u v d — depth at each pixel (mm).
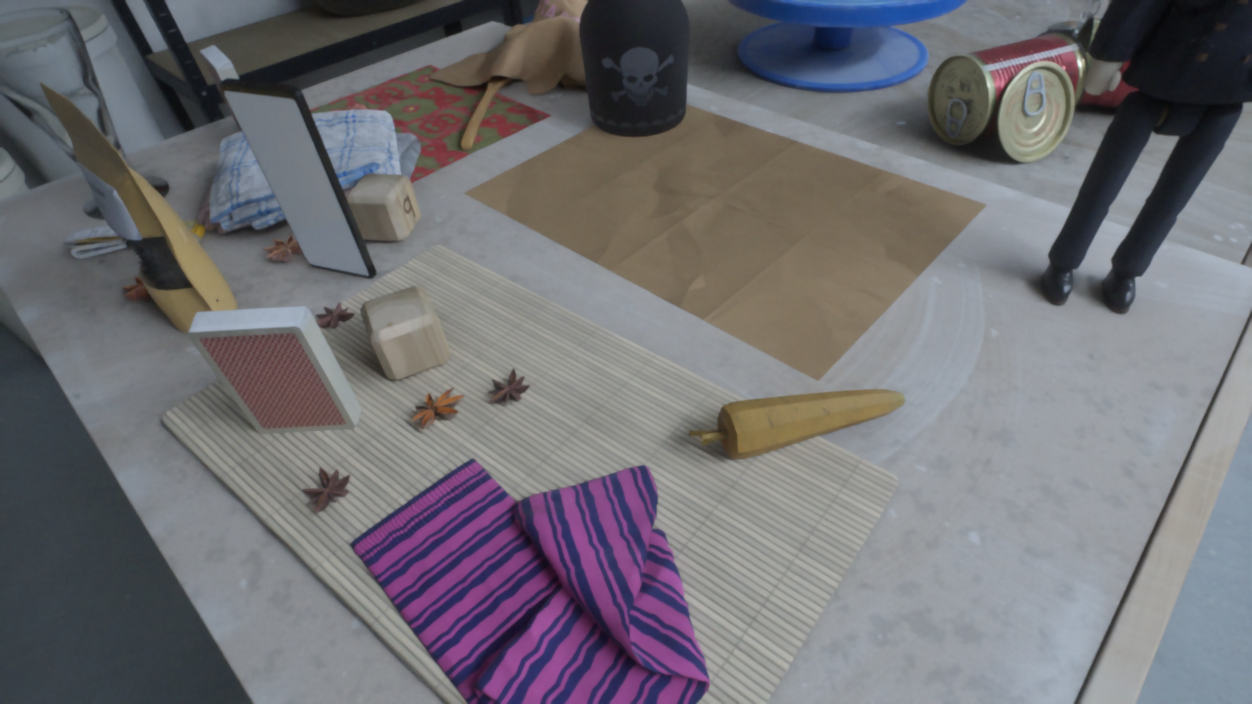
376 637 329
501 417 422
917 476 381
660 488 379
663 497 374
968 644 313
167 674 1244
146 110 1782
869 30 899
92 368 476
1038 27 900
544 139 693
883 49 849
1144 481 371
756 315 484
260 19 2155
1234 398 407
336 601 343
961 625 320
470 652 316
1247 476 1441
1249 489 1418
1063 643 312
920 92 774
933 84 685
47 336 504
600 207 595
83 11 1676
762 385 436
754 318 482
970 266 513
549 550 338
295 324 358
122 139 1710
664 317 487
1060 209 562
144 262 467
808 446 395
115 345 493
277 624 335
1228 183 612
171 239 445
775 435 375
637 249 548
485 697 299
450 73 812
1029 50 635
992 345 452
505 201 610
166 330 503
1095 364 436
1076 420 404
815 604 327
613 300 504
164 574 1392
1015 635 315
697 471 386
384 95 790
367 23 2055
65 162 1668
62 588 1379
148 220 428
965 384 428
